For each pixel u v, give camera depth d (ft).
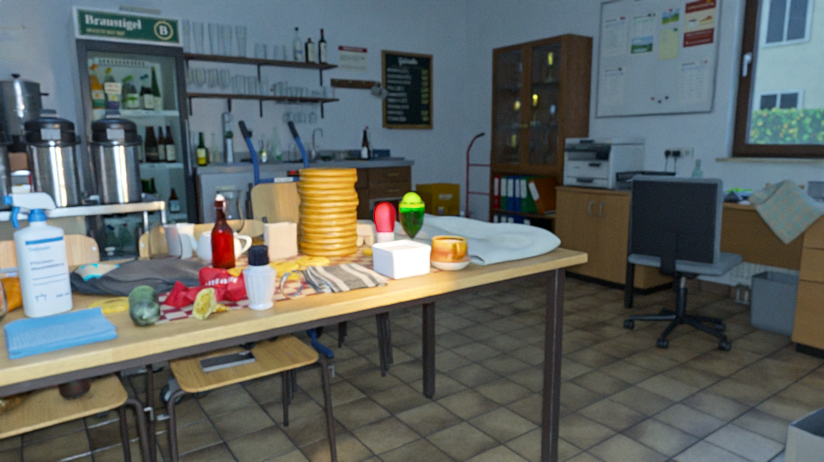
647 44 13.223
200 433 6.733
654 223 9.095
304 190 5.329
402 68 17.207
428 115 18.028
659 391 7.731
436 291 4.335
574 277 13.986
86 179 11.775
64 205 6.517
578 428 6.764
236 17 14.154
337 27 15.808
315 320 3.966
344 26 15.930
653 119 13.342
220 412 7.252
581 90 14.447
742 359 8.818
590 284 13.451
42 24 11.846
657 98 13.161
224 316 3.573
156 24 11.209
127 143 6.831
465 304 11.913
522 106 15.325
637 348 9.323
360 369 8.574
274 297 3.983
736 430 6.683
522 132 15.427
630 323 10.189
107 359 3.026
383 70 16.786
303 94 15.484
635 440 6.490
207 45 13.839
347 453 6.271
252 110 14.713
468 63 18.584
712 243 8.551
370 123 16.861
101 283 4.066
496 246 5.686
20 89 10.835
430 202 17.226
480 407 7.319
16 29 11.600
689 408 7.238
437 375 8.328
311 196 5.309
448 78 18.358
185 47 13.550
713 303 11.811
